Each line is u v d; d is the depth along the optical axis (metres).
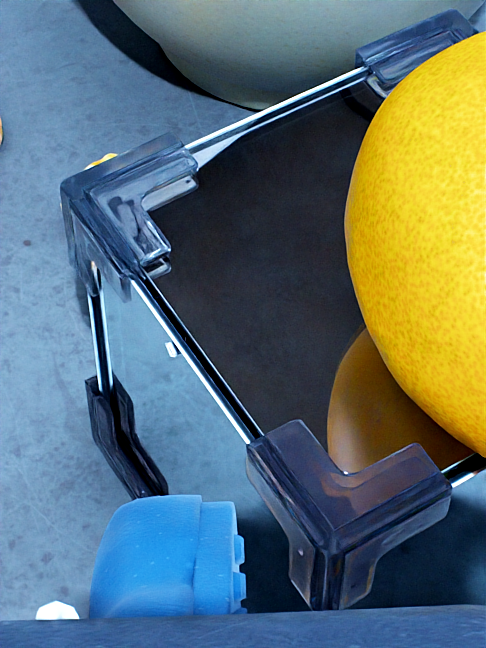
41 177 0.512
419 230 0.285
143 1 0.466
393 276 0.292
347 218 0.314
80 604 0.428
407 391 0.303
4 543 0.438
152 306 0.354
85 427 0.459
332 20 0.449
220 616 0.077
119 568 0.157
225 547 0.157
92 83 0.535
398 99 0.303
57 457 0.454
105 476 0.450
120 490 0.448
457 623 0.074
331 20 0.449
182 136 0.522
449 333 0.282
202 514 0.165
